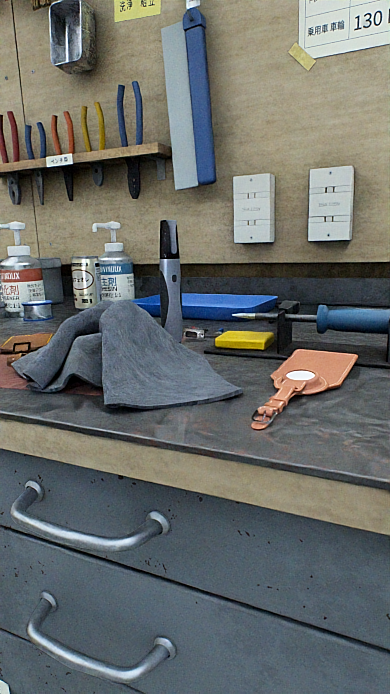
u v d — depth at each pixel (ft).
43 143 3.243
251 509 1.036
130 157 2.944
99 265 2.820
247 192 2.715
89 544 1.083
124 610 1.289
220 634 1.157
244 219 2.759
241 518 1.053
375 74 2.407
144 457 1.010
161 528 1.142
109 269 3.002
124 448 1.028
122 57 2.986
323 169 2.510
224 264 3.151
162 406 1.149
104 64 3.051
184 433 1.002
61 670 1.477
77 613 1.380
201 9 2.710
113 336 1.238
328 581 0.993
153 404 1.146
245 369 1.479
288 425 1.027
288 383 1.215
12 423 1.170
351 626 0.993
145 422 1.070
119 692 1.377
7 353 1.796
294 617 1.051
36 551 1.399
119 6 2.918
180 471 0.976
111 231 3.048
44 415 1.135
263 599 1.077
